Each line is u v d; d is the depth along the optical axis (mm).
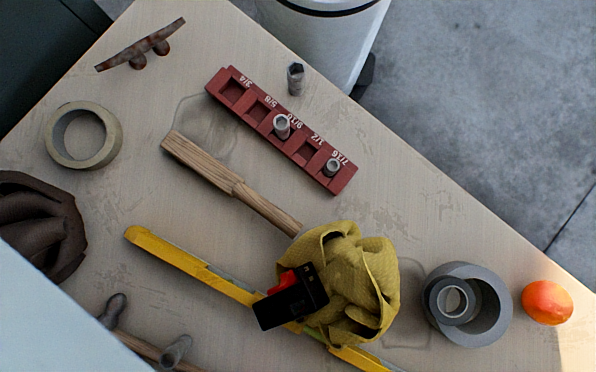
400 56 1369
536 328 522
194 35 553
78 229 494
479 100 1359
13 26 519
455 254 530
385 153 542
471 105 1357
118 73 545
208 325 512
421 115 1349
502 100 1361
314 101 547
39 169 528
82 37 627
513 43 1385
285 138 527
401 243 530
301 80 483
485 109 1357
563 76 1376
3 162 528
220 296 516
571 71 1379
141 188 529
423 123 1346
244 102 522
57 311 151
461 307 466
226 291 477
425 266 527
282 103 546
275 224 486
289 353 511
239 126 541
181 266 478
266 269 522
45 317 143
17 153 530
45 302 150
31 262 436
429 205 536
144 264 518
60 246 476
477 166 1334
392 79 1360
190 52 551
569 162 1344
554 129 1355
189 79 546
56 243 480
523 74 1373
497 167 1336
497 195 1326
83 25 613
